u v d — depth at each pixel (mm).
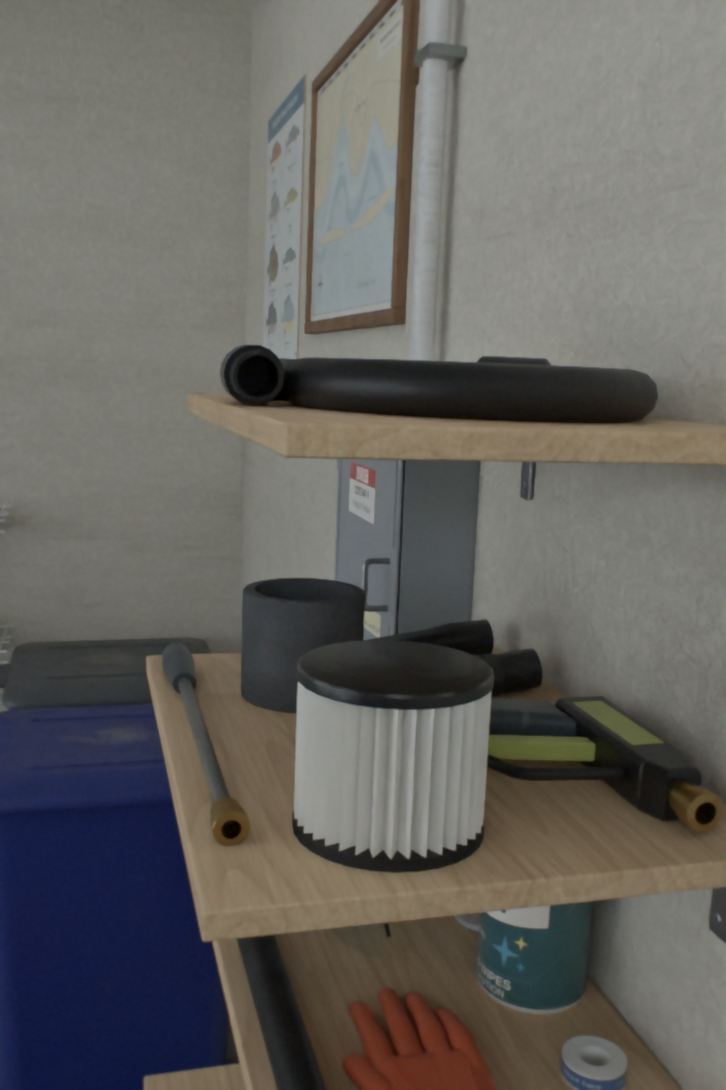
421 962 990
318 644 926
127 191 2879
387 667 684
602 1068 822
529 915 901
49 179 2822
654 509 867
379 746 635
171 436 3021
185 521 3073
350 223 1805
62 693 2423
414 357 1352
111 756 2017
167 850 1955
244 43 2893
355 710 644
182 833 707
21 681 2481
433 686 647
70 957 1950
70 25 2772
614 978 935
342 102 1857
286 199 2393
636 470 895
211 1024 2059
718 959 782
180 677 962
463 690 642
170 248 2933
